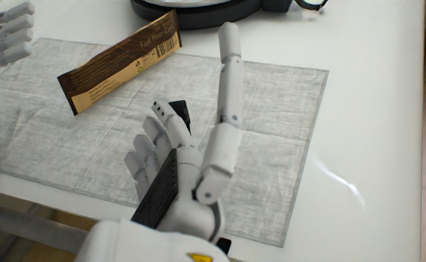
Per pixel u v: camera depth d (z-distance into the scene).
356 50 0.546
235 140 0.244
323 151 0.428
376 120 0.464
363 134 0.448
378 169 0.420
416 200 0.435
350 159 0.424
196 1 0.582
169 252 0.199
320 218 0.375
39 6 0.725
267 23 0.611
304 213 0.378
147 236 0.202
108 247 0.183
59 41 0.646
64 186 0.433
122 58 0.516
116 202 0.410
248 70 0.535
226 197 0.398
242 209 0.386
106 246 0.177
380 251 0.364
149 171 0.347
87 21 0.683
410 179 0.443
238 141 0.246
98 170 0.443
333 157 0.424
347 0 0.630
